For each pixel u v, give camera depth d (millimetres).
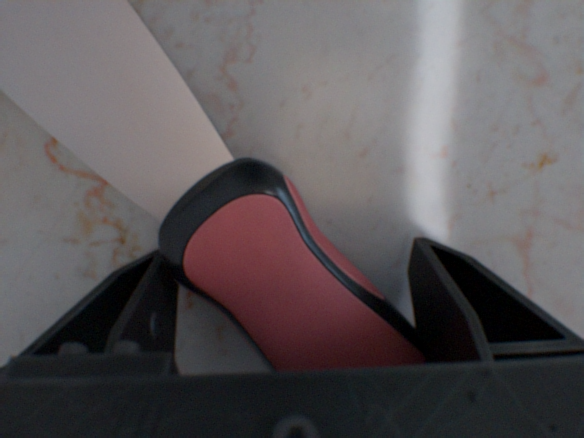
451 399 54
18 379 58
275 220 108
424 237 124
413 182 132
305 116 130
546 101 128
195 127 111
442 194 133
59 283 139
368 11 126
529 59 127
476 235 135
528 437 51
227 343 141
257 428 53
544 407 53
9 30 104
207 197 110
